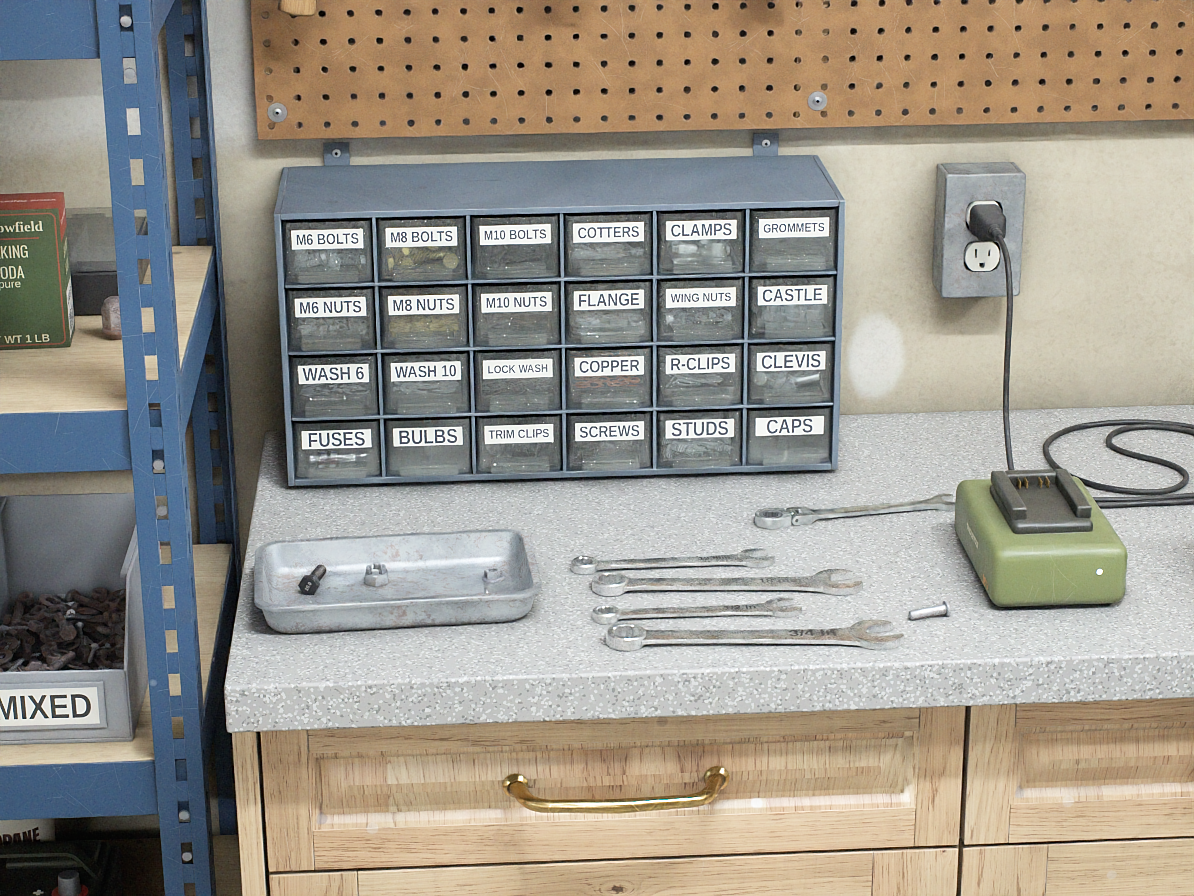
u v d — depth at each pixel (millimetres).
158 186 1873
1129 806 2055
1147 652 1965
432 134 2329
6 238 2039
